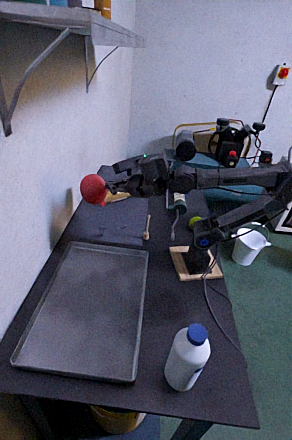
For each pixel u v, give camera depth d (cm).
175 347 45.6
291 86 217.3
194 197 121.2
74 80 83.5
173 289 73.5
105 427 90.3
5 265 55.4
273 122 236.4
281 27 194.4
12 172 53.6
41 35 58.3
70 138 87.1
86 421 96.2
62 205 87.9
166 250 87.6
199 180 62.6
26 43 52.6
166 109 239.1
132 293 70.6
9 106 49.5
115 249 82.9
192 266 79.2
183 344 44.7
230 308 69.7
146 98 235.0
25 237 63.3
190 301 70.5
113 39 40.7
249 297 176.1
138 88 230.4
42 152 66.8
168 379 51.6
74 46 79.6
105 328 61.1
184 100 232.7
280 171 58.8
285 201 60.7
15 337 57.5
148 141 259.7
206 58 211.3
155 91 230.6
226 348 59.9
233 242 227.0
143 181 68.2
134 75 224.3
